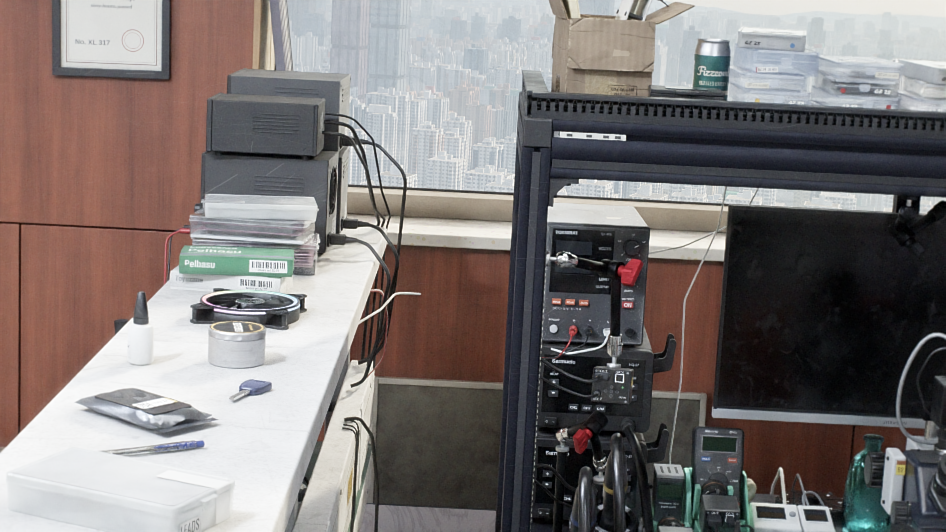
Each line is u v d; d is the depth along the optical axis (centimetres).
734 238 287.7
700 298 368.1
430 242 364.4
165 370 212.0
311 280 272.4
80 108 362.6
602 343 280.9
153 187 365.4
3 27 359.9
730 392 292.3
